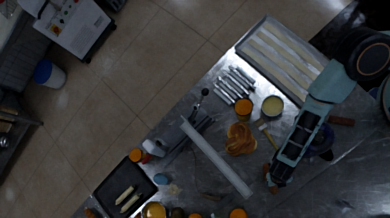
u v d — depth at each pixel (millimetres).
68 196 2645
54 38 1842
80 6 1714
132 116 2144
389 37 350
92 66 2297
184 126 990
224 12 1614
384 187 733
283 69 851
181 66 1856
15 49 2329
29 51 2452
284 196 926
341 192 813
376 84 1212
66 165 2611
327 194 840
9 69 2493
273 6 1437
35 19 1626
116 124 2238
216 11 1642
